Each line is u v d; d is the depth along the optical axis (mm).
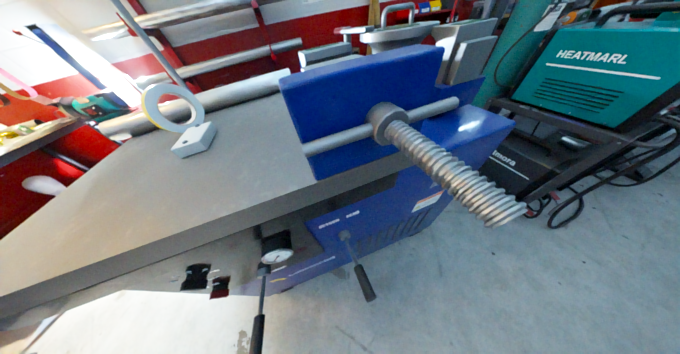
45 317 201
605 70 500
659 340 519
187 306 861
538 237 829
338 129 151
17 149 946
